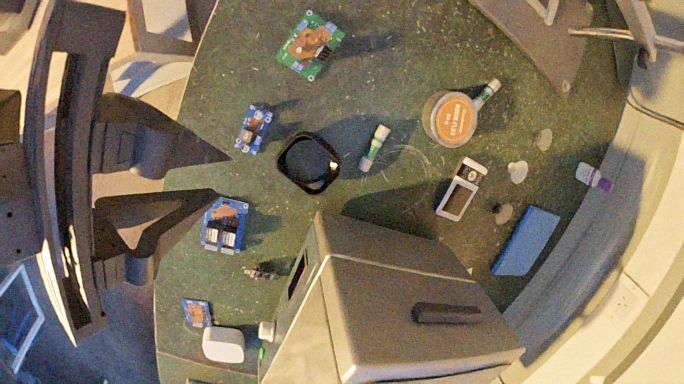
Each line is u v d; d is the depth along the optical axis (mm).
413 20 234
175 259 314
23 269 1015
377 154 296
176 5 551
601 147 360
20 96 73
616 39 163
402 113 279
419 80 264
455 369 160
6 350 1191
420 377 153
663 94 229
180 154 103
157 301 342
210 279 336
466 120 268
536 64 262
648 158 281
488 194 349
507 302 504
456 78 268
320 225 272
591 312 340
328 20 224
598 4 224
